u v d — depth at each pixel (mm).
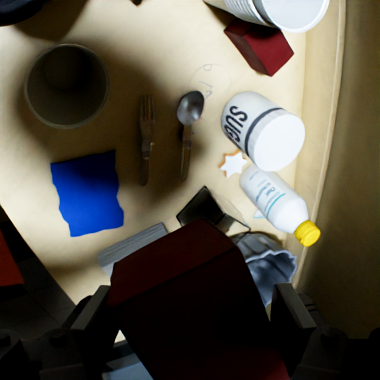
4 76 281
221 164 480
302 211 425
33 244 428
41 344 73
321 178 504
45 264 460
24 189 371
